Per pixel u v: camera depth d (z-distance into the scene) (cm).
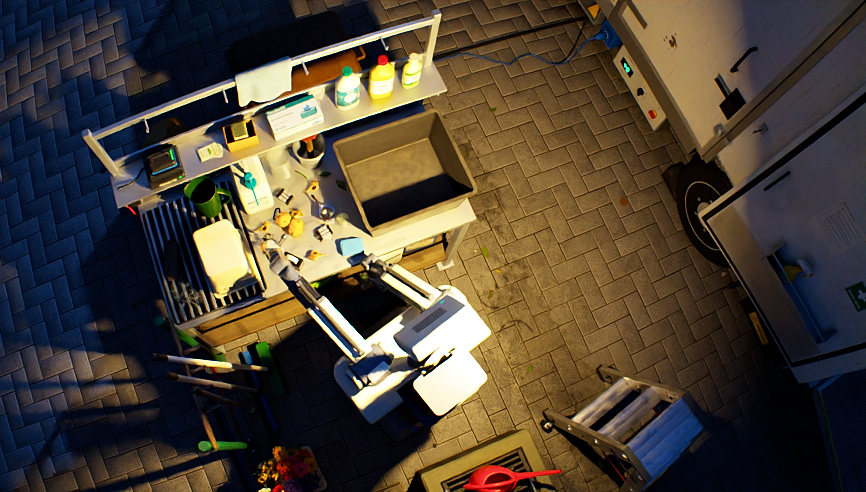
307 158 291.5
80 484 306.5
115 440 317.3
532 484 300.6
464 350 227.7
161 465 317.2
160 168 232.5
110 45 387.0
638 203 393.7
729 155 317.2
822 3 217.4
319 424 334.6
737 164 313.5
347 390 246.4
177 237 271.2
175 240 273.5
